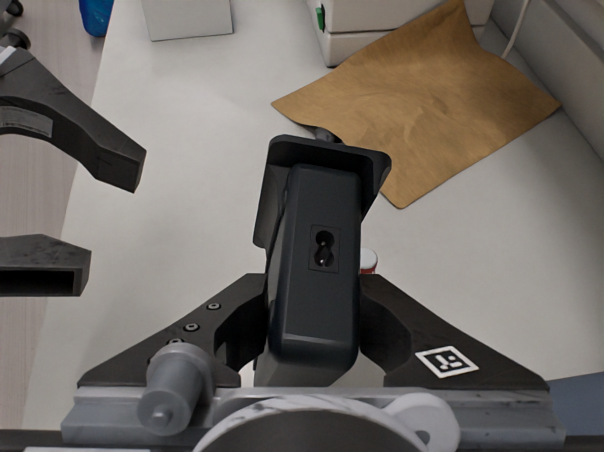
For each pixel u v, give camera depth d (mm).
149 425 100
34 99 213
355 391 96
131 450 105
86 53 2235
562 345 389
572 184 507
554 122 573
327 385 197
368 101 546
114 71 617
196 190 488
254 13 720
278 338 167
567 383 240
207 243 446
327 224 193
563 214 480
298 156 210
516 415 109
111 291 411
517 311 408
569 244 456
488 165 522
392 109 531
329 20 578
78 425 106
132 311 400
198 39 670
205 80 609
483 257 444
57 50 2247
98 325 391
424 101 566
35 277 191
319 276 180
